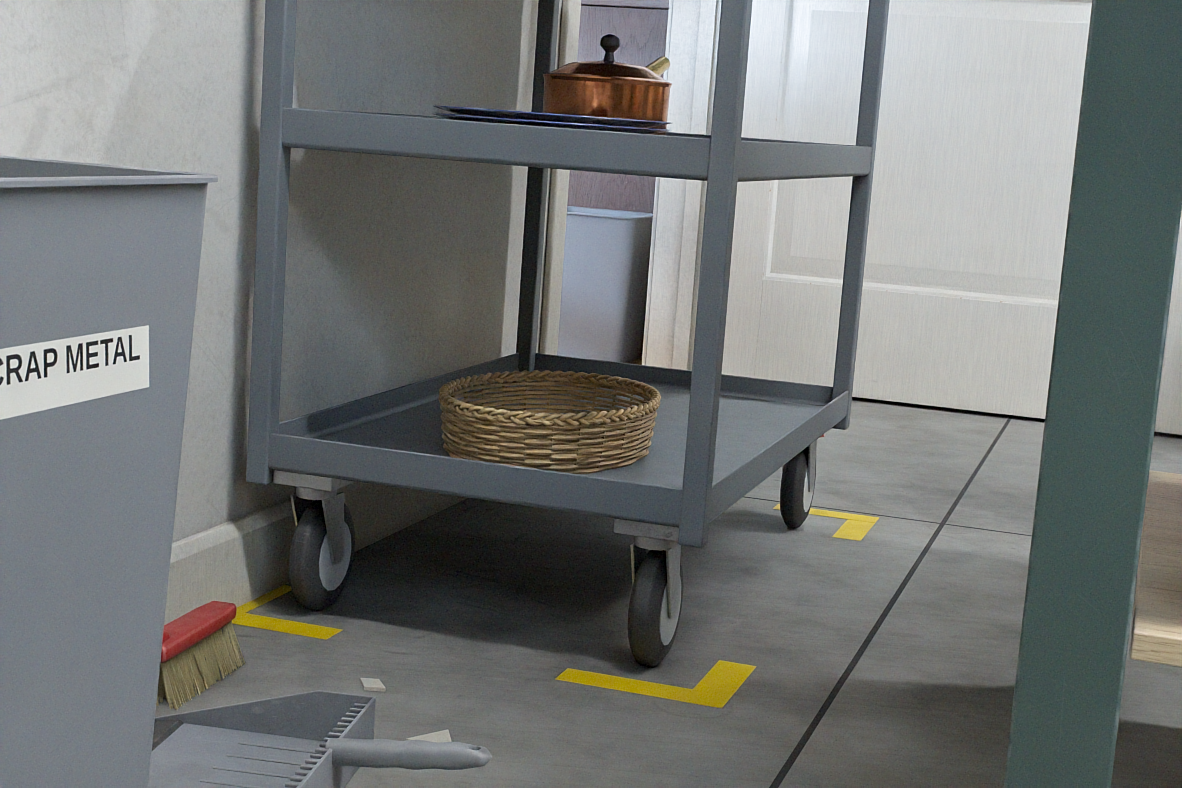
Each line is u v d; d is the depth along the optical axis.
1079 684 1.187
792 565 2.276
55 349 0.956
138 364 1.034
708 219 1.667
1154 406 1.149
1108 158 1.138
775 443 2.007
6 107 1.459
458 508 2.465
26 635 0.974
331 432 2.022
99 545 1.030
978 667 1.888
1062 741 1.196
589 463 1.896
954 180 3.612
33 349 0.937
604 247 3.964
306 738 1.526
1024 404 3.622
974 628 2.040
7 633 0.957
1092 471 1.167
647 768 1.524
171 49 1.685
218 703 1.609
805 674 1.821
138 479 1.059
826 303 3.724
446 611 1.956
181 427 1.098
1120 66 1.129
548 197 2.755
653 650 1.771
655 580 1.758
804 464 2.445
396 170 2.205
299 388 2.022
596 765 1.522
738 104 1.646
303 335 2.016
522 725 1.609
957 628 2.035
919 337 3.672
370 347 2.192
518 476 1.764
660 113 2.195
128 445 1.042
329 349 2.084
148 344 1.043
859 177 2.414
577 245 3.983
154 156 1.679
